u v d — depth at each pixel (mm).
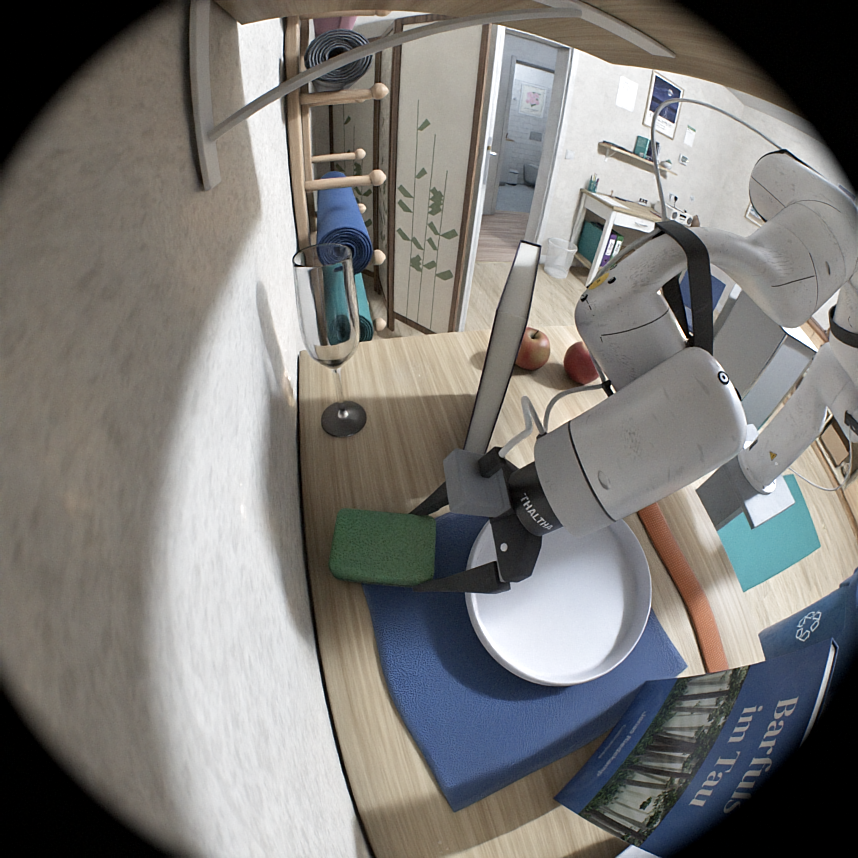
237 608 139
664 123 1730
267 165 310
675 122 1700
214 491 147
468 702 243
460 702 243
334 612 293
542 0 81
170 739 53
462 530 351
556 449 205
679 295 227
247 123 206
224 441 172
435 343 542
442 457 410
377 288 2270
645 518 361
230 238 197
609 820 103
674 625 278
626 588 300
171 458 110
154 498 93
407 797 183
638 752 155
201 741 66
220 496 154
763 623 933
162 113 76
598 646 264
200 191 136
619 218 2124
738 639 251
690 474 157
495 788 186
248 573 168
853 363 193
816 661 67
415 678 256
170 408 114
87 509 58
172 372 118
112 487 71
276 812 78
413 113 1059
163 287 108
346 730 222
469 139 1022
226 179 176
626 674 249
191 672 81
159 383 106
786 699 71
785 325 164
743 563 1149
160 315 107
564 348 560
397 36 98
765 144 1372
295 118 418
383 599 302
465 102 915
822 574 1003
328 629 282
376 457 405
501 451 194
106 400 72
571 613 287
